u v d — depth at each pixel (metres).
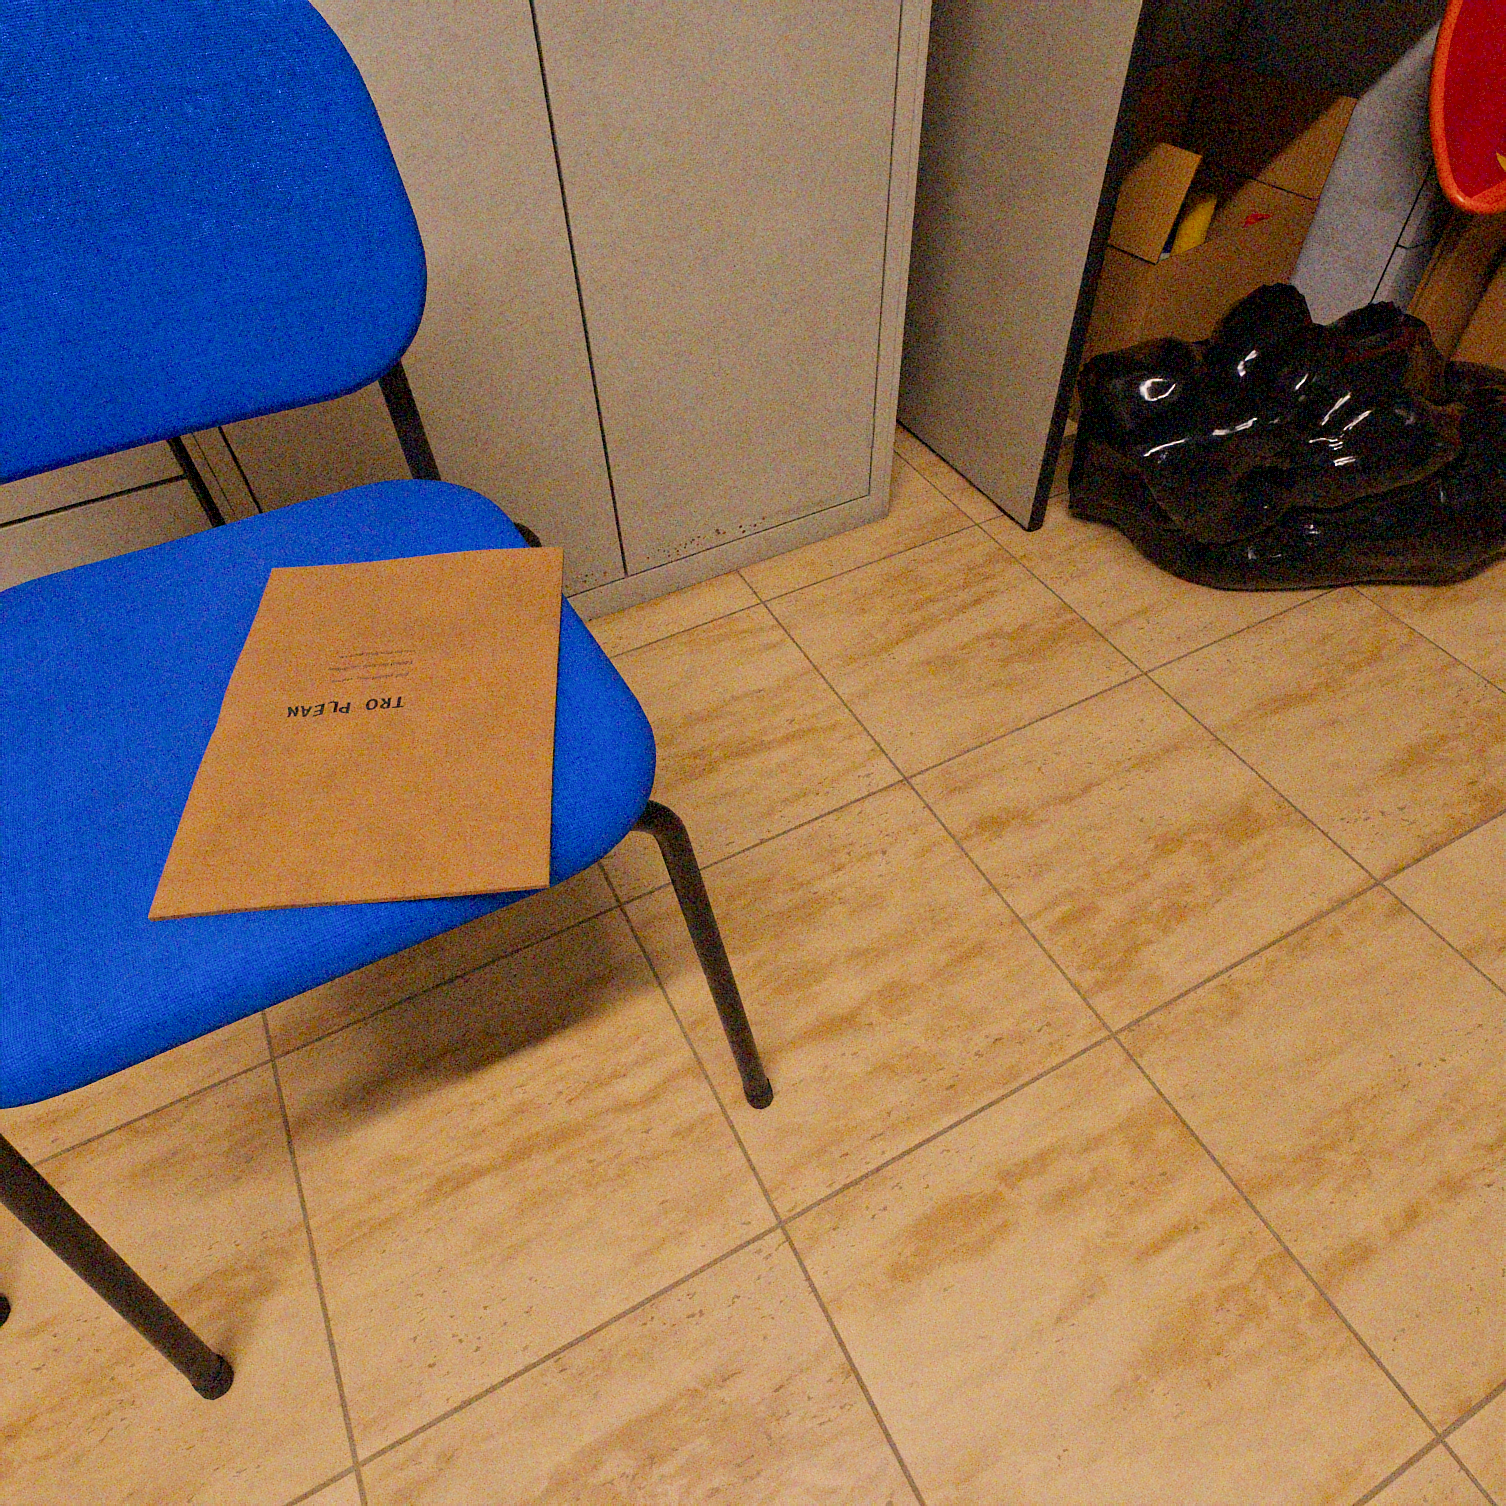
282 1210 0.853
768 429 1.264
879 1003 0.965
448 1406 0.756
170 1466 0.736
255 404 0.697
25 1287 0.818
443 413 1.050
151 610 0.693
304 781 0.576
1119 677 1.246
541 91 0.891
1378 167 1.462
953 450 1.523
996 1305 0.791
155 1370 0.777
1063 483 1.522
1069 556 1.406
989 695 1.232
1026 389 1.319
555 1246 0.828
